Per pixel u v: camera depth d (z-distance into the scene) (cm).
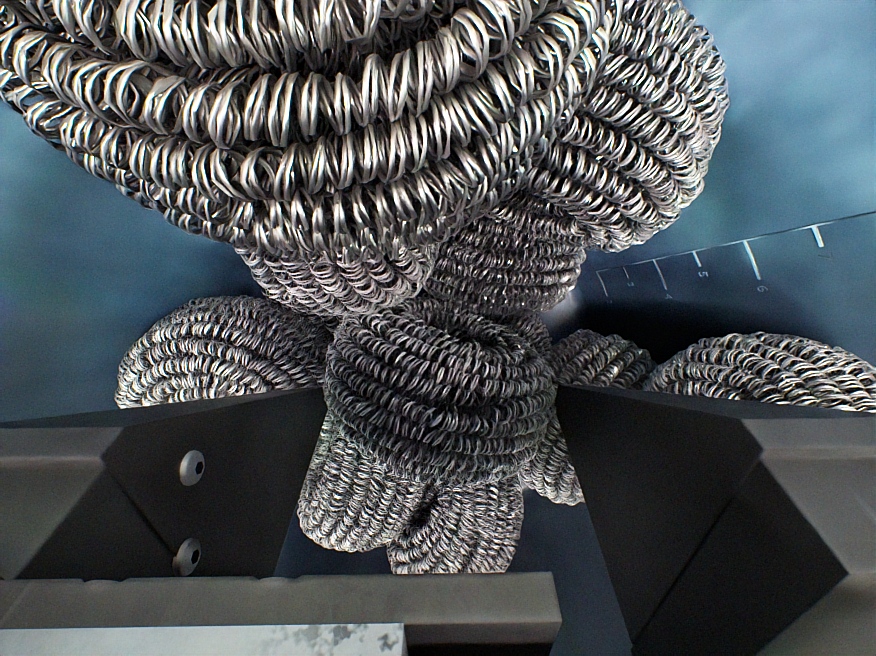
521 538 24.5
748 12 9.8
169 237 16.2
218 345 14.4
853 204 11.3
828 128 10.7
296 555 22.1
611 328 24.2
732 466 5.7
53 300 13.0
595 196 11.0
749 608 5.5
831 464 5.2
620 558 9.4
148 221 14.8
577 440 12.4
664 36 9.5
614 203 9.8
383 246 6.0
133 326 16.5
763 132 11.9
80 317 14.1
